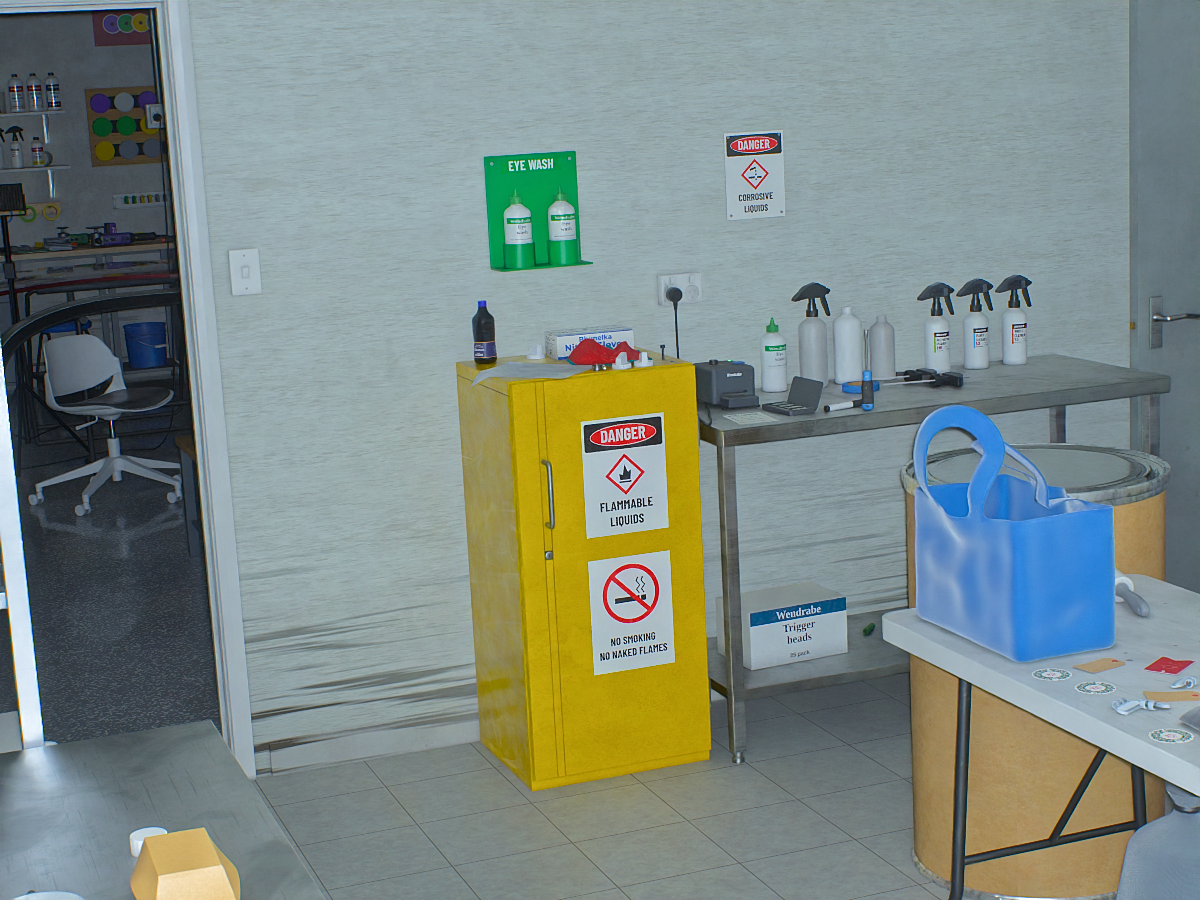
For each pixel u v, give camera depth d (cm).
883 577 595.5
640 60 542.2
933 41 573.3
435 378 535.5
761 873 454.8
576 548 505.2
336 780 530.1
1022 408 537.4
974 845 433.6
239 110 505.7
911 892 440.2
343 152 516.9
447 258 531.4
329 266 520.3
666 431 509.0
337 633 536.9
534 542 500.8
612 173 544.4
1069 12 587.9
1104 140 599.1
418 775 530.6
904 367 586.7
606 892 448.7
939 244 584.5
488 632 534.5
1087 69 593.1
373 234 523.2
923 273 584.1
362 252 522.9
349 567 535.2
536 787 514.3
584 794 510.3
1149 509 421.6
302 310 519.6
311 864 473.7
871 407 523.0
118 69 1274.2
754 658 539.9
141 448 1044.2
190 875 224.9
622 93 541.8
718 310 562.3
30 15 1250.0
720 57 550.4
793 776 515.5
